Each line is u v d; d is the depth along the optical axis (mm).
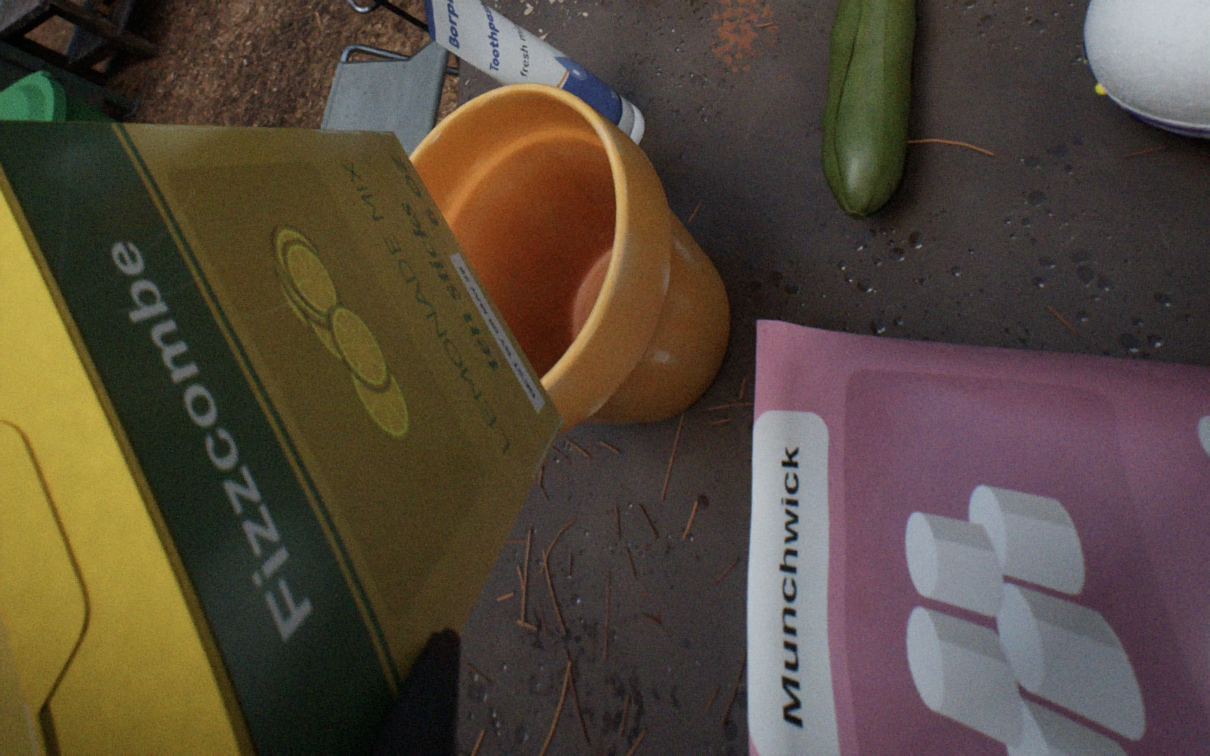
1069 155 373
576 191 455
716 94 496
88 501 85
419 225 190
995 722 261
